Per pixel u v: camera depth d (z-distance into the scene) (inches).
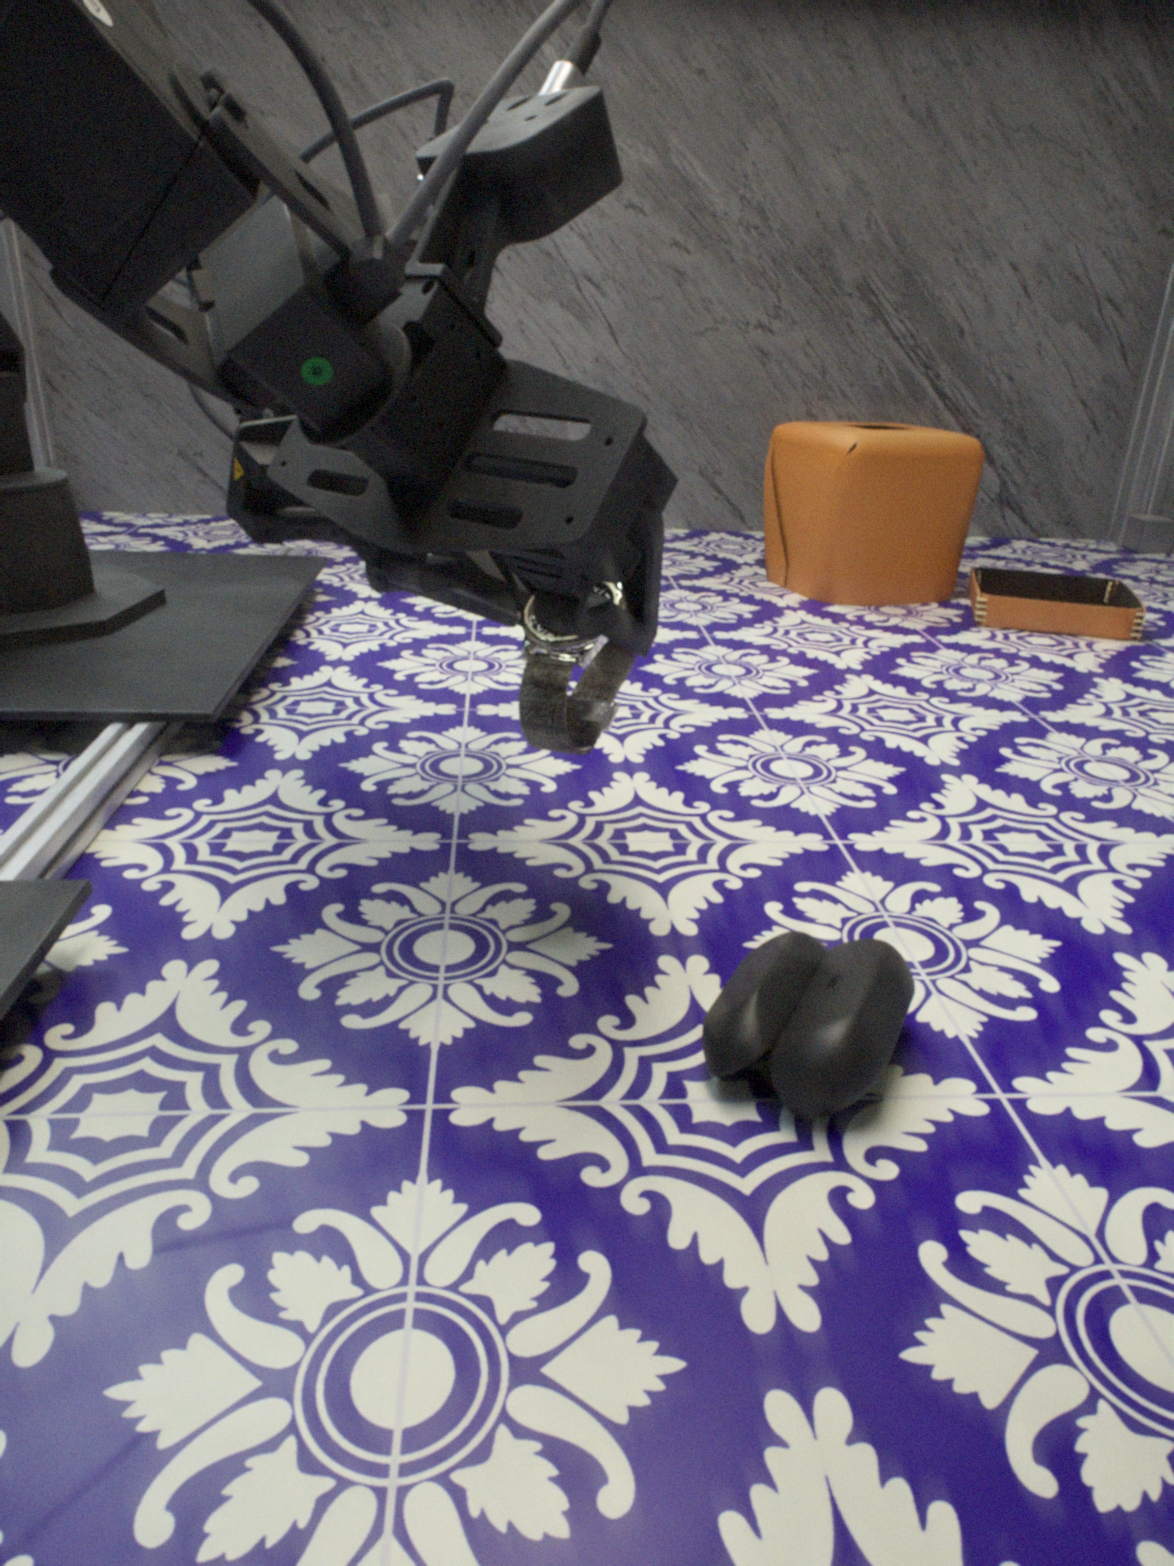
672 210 42.84
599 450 11.52
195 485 45.55
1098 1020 14.57
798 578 36.99
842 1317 10.03
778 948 13.83
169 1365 9.31
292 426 14.79
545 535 11.49
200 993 14.27
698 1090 12.88
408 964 15.10
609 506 11.35
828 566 35.53
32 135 8.80
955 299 45.01
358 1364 9.38
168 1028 13.56
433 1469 8.57
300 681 26.29
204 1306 9.86
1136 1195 11.63
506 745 22.95
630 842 18.92
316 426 11.79
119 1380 9.17
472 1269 10.34
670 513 47.59
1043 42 41.63
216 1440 8.72
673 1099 12.71
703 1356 9.59
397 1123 12.14
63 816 17.14
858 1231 10.98
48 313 42.58
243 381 11.64
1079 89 42.35
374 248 10.37
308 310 10.71
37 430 42.84
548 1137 12.03
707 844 18.98
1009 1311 10.18
